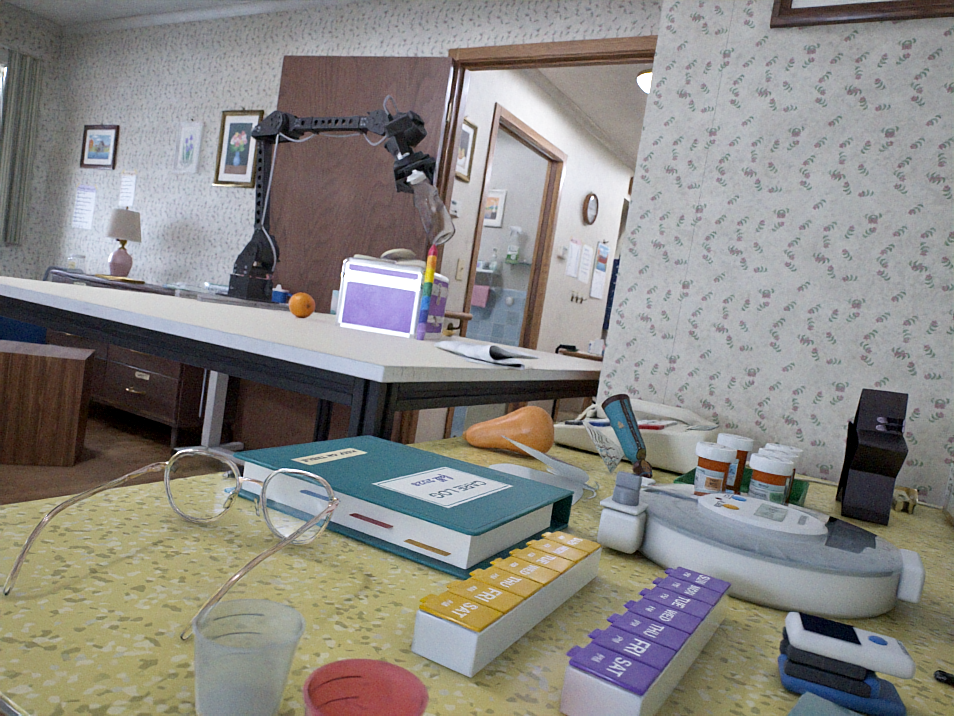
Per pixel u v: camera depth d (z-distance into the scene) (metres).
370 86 3.180
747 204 1.215
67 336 3.762
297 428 3.344
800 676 0.365
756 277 1.206
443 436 3.906
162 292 3.362
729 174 1.231
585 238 5.233
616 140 5.234
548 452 0.963
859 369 1.127
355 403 0.915
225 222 3.835
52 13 4.377
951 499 0.921
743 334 1.215
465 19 3.086
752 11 1.216
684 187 1.270
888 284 1.108
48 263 4.691
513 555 0.443
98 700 0.272
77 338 3.715
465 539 0.464
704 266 1.250
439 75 3.051
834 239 1.147
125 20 4.262
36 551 0.396
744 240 1.217
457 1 3.108
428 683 0.322
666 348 1.282
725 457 0.744
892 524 0.841
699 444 0.762
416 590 0.425
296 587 0.403
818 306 1.158
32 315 1.305
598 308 5.739
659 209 1.292
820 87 1.161
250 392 3.446
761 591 0.490
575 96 4.397
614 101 4.376
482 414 4.934
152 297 1.746
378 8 3.329
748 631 0.442
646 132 1.306
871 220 1.121
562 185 4.681
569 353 5.056
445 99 3.042
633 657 0.327
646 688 0.300
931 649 0.460
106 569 0.387
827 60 1.157
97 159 4.422
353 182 3.217
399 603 0.403
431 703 0.306
